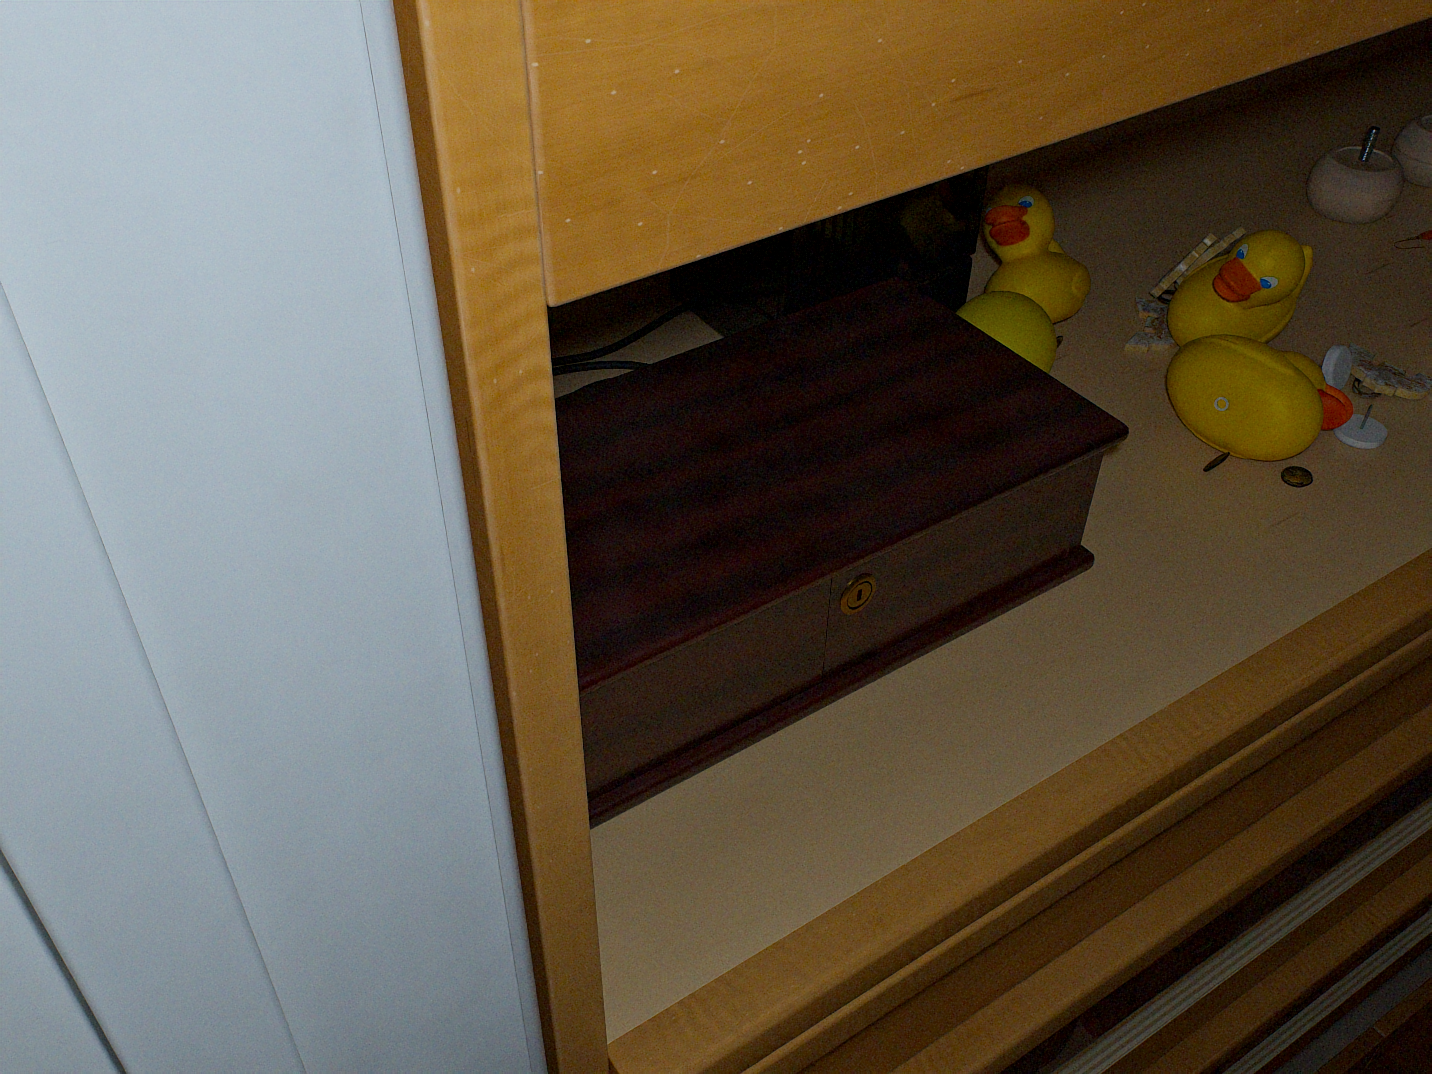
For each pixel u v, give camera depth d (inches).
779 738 23.65
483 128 9.68
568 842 15.42
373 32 8.19
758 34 10.69
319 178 8.01
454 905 12.93
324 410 8.94
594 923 16.75
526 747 13.99
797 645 22.87
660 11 10.06
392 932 12.61
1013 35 12.31
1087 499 25.77
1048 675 24.84
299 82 7.62
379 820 11.60
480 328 10.65
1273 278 30.47
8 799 8.68
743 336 26.87
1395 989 63.72
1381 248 37.16
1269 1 14.18
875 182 12.36
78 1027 10.92
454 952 13.38
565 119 10.11
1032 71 12.72
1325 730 30.09
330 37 7.58
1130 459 29.85
